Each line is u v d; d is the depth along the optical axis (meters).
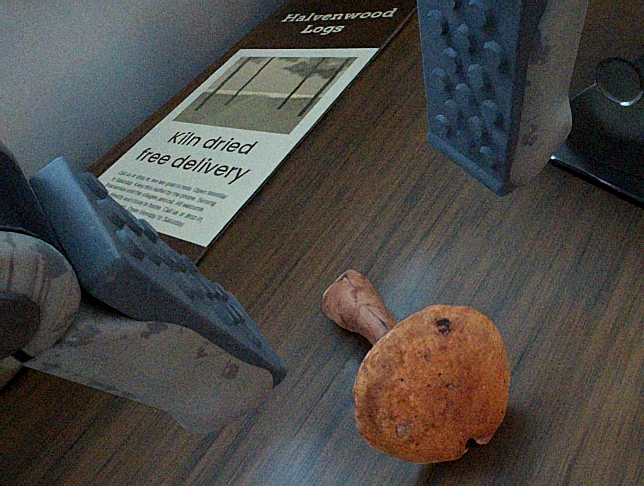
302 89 0.256
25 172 0.272
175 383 0.051
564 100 0.064
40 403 0.170
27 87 0.263
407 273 0.159
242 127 0.249
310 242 0.182
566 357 0.127
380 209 0.183
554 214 0.158
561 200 0.160
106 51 0.289
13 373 0.177
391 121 0.217
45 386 0.174
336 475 0.124
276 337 0.158
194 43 0.331
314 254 0.177
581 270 0.142
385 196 0.186
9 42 0.252
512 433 0.119
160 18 0.308
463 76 0.061
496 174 0.069
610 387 0.119
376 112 0.225
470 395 0.106
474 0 0.050
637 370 0.120
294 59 0.282
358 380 0.106
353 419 0.133
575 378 0.123
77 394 0.167
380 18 0.282
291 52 0.289
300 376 0.146
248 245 0.191
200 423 0.059
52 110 0.275
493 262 0.152
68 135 0.284
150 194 0.234
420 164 0.192
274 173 0.217
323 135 0.225
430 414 0.106
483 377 0.107
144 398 0.051
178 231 0.207
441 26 0.057
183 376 0.050
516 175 0.068
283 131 0.234
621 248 0.142
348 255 0.172
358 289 0.138
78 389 0.169
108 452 0.149
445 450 0.109
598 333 0.128
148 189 0.237
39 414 0.166
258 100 0.263
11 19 0.250
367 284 0.142
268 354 0.066
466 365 0.105
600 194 0.157
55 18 0.265
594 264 0.142
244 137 0.242
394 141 0.207
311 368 0.147
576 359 0.126
